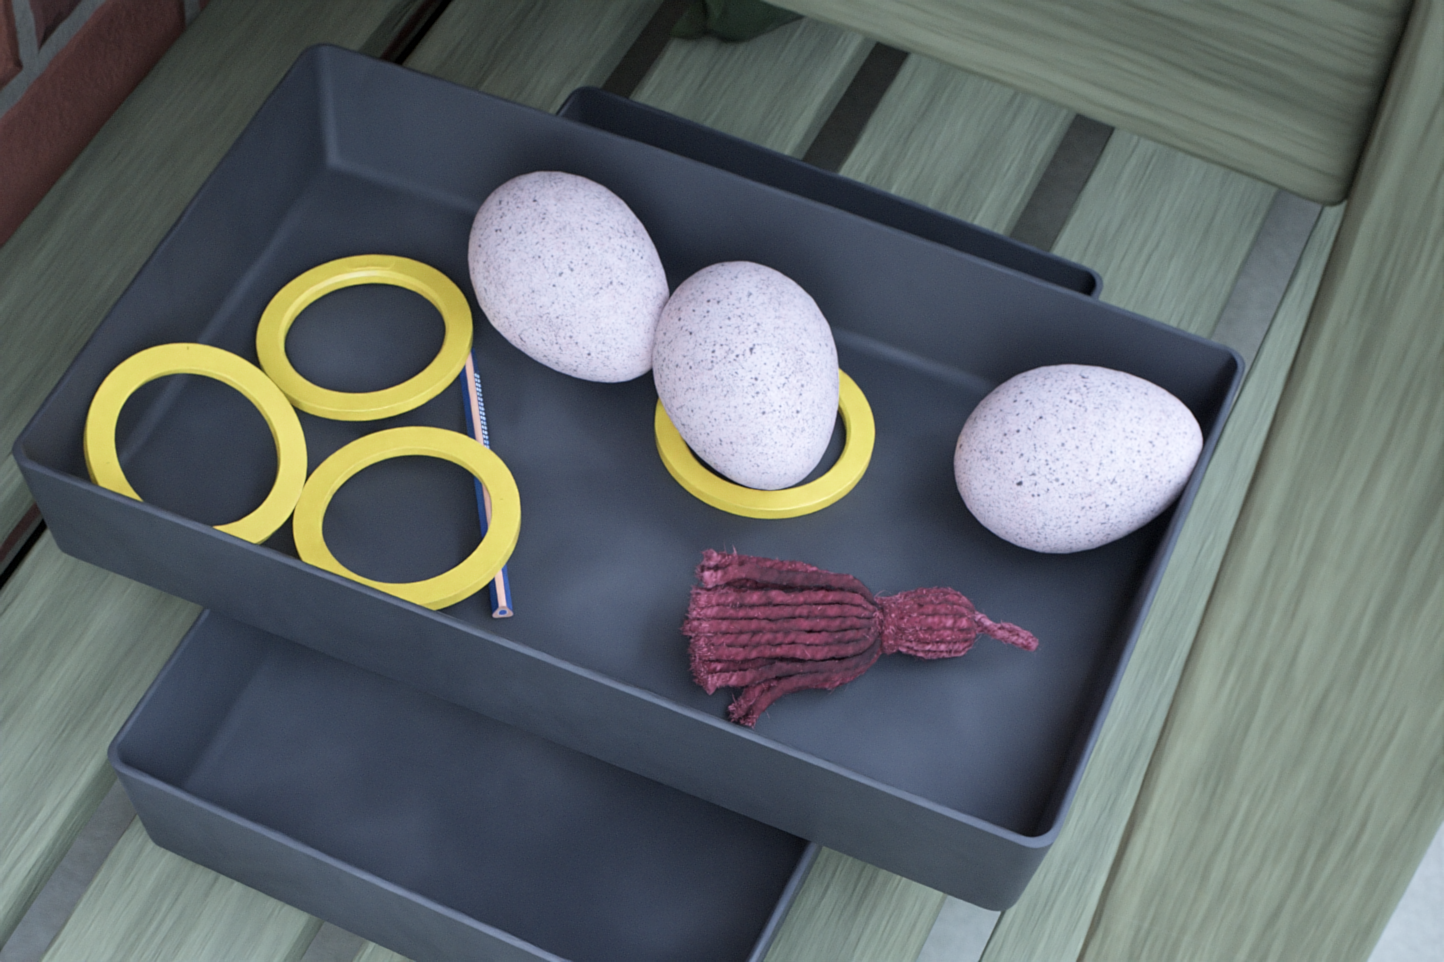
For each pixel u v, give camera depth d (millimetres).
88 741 897
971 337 899
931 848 789
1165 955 457
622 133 993
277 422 877
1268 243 1302
